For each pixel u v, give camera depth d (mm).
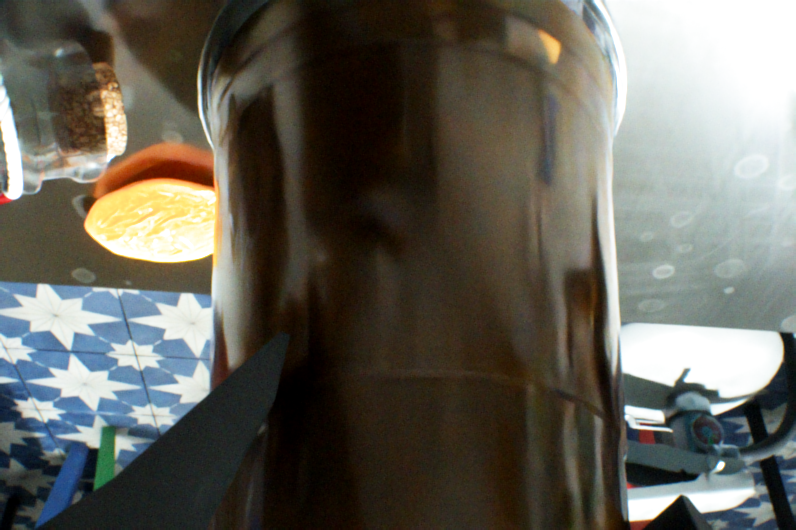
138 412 2099
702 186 207
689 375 741
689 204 212
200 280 239
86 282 240
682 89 182
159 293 1683
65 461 2212
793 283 240
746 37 171
